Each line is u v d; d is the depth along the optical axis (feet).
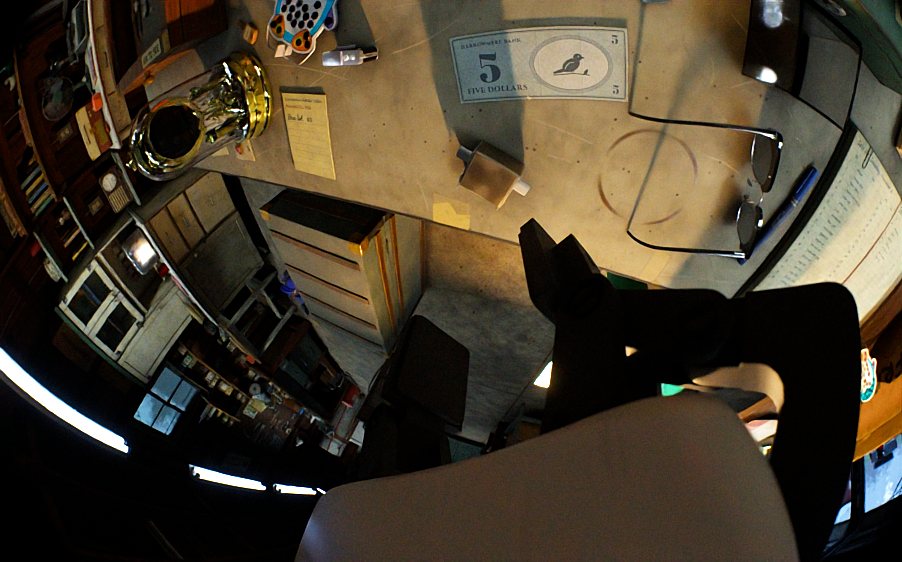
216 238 5.333
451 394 0.319
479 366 7.572
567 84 0.692
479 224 1.154
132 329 3.523
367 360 10.639
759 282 0.778
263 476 10.094
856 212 0.359
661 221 0.863
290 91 0.962
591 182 0.876
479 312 5.810
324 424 12.207
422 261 4.977
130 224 3.730
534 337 5.814
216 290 5.592
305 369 10.237
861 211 0.338
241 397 8.350
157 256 3.767
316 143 1.114
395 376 0.287
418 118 0.918
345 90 0.908
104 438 1.512
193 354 5.844
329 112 0.993
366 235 2.868
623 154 0.773
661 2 0.430
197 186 4.416
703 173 0.693
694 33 0.445
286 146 1.186
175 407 5.424
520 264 4.565
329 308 4.101
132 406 3.624
